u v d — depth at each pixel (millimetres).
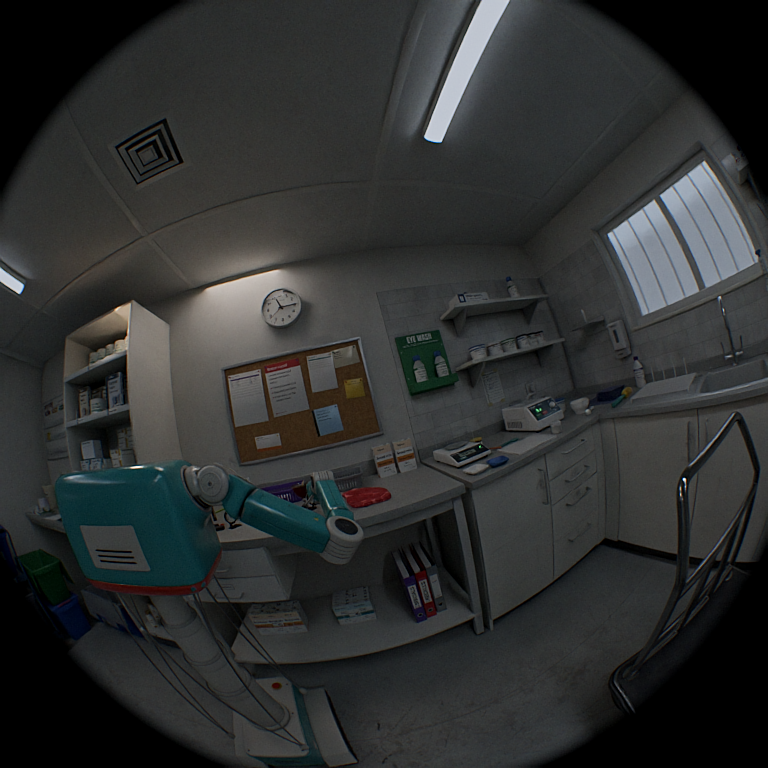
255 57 287
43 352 844
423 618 850
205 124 463
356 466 1375
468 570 840
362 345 1525
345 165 911
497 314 1736
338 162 884
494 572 826
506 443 1203
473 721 251
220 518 953
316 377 1432
